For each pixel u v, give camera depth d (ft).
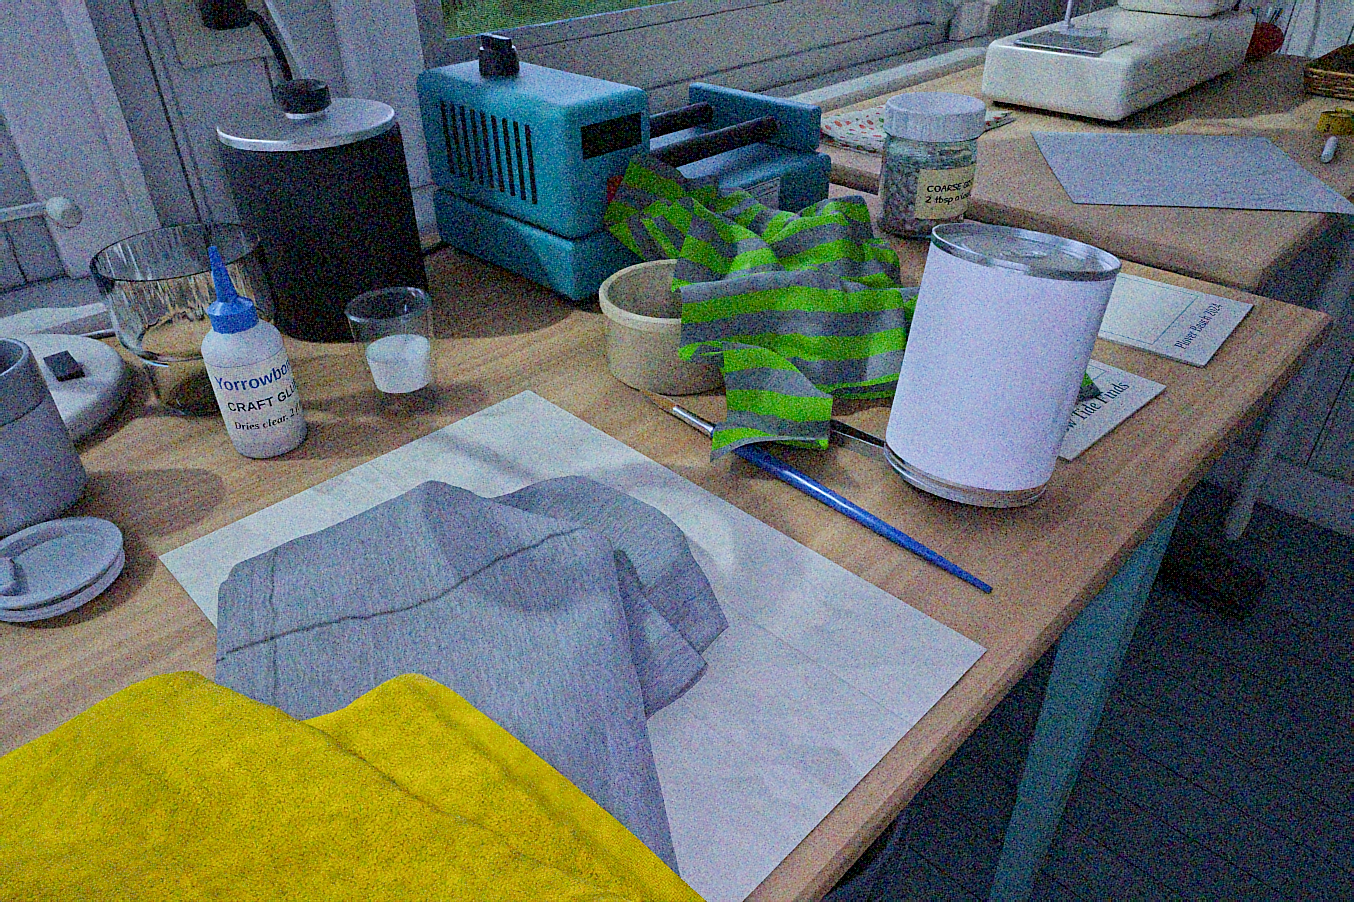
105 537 1.346
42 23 1.937
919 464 1.395
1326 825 3.658
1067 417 1.358
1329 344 4.867
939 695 1.127
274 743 0.954
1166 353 1.838
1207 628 4.565
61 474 1.425
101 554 1.339
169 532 1.423
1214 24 3.586
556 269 2.026
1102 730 4.060
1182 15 3.768
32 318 2.001
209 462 1.583
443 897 0.828
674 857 0.910
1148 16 3.761
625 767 0.955
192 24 2.169
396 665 1.152
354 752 1.005
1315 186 2.678
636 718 1.006
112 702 1.032
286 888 0.843
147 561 1.366
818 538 1.386
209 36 2.203
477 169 2.089
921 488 1.404
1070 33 3.297
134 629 1.248
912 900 3.429
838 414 1.680
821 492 1.447
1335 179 2.739
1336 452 5.054
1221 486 5.532
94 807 0.916
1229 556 4.817
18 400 1.337
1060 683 2.613
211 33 2.204
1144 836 3.631
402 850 0.873
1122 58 3.125
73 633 1.244
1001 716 4.133
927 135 2.220
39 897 0.813
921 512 1.434
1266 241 2.341
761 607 1.260
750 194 2.297
